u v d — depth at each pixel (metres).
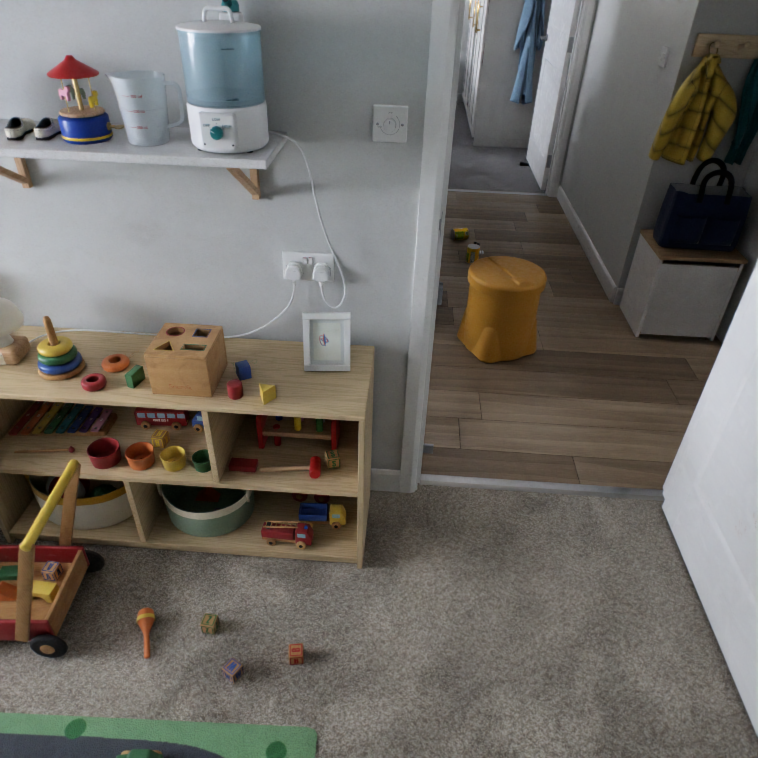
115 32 1.430
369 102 1.481
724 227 2.835
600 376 2.852
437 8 1.347
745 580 1.654
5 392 1.621
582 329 3.199
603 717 1.589
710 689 1.657
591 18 4.163
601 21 3.998
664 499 2.221
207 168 1.600
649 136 3.059
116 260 1.772
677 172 3.013
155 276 1.794
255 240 1.707
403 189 1.597
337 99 1.482
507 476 2.299
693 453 1.968
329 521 2.005
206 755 1.484
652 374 2.877
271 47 1.426
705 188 2.911
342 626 1.779
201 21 1.283
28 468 1.795
